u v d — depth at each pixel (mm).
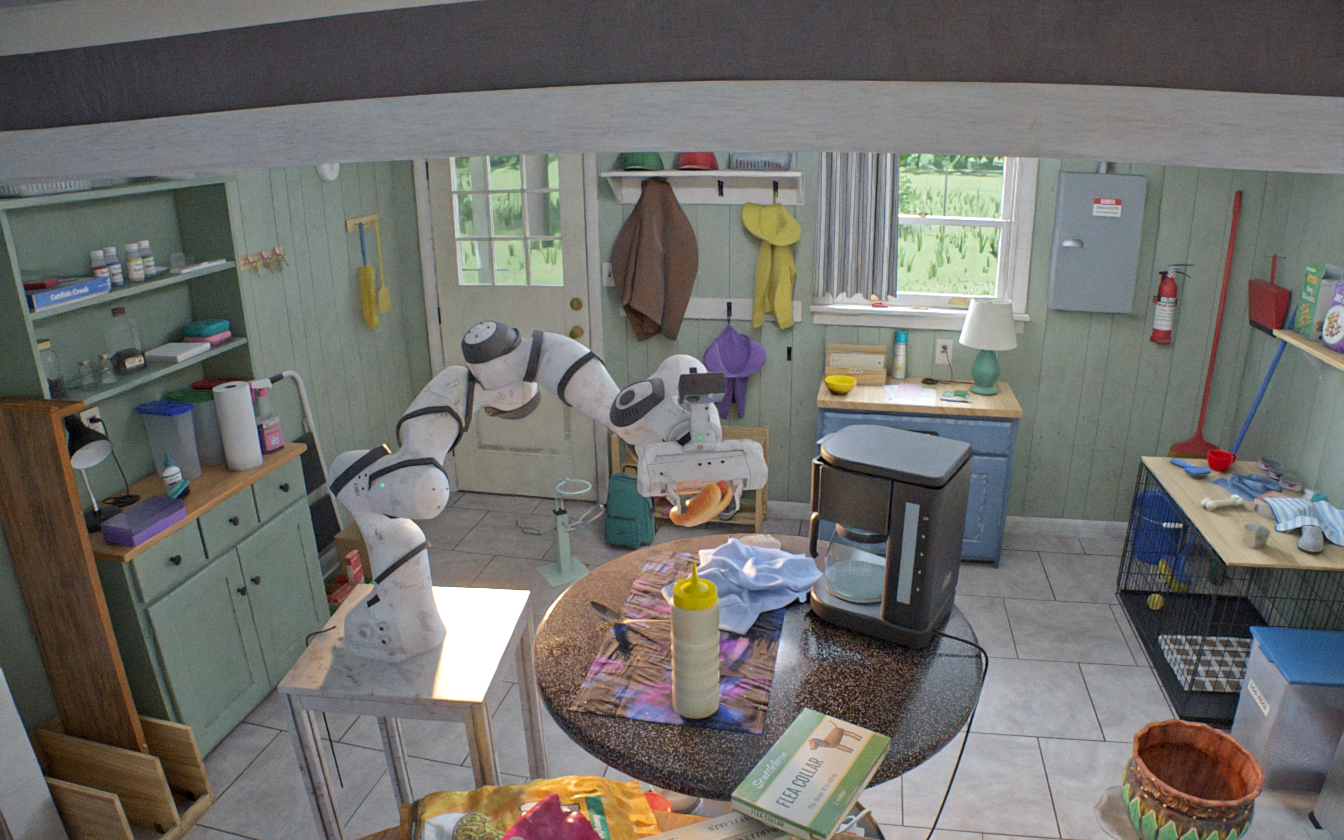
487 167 4048
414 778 2564
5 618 2193
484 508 4486
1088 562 3815
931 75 965
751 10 981
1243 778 2139
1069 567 3778
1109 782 2475
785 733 1179
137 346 2613
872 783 1139
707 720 1249
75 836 2132
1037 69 938
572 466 4494
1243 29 875
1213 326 3607
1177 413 3770
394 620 1569
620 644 1442
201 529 2475
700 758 1170
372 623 1588
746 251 3936
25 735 1978
